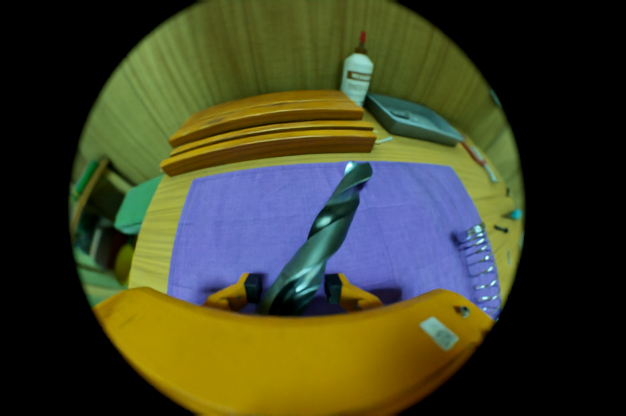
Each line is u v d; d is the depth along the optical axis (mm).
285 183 155
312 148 171
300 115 175
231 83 238
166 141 327
